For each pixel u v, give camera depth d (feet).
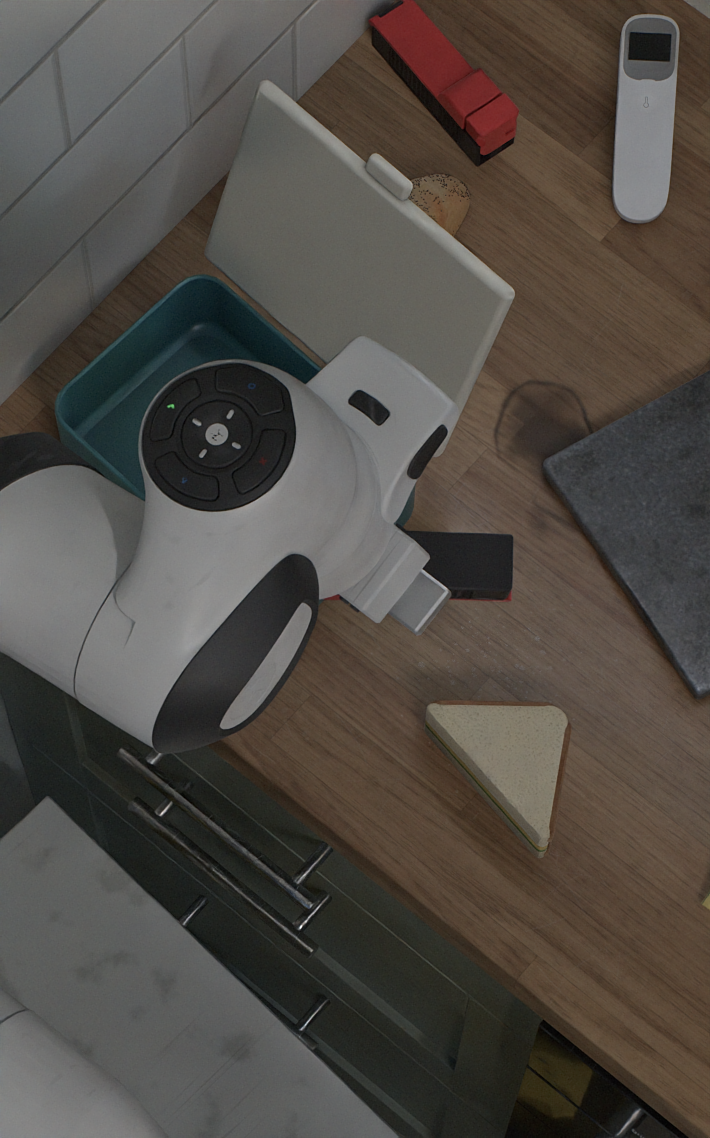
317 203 5.430
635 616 5.727
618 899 5.559
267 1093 5.773
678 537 5.723
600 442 5.790
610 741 5.653
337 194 5.378
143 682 4.155
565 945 5.537
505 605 5.745
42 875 5.926
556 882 5.574
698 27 6.107
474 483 5.825
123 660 4.158
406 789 5.642
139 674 4.153
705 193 5.992
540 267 5.959
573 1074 5.757
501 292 5.224
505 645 5.721
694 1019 5.484
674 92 5.925
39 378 5.935
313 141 5.345
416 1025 6.886
